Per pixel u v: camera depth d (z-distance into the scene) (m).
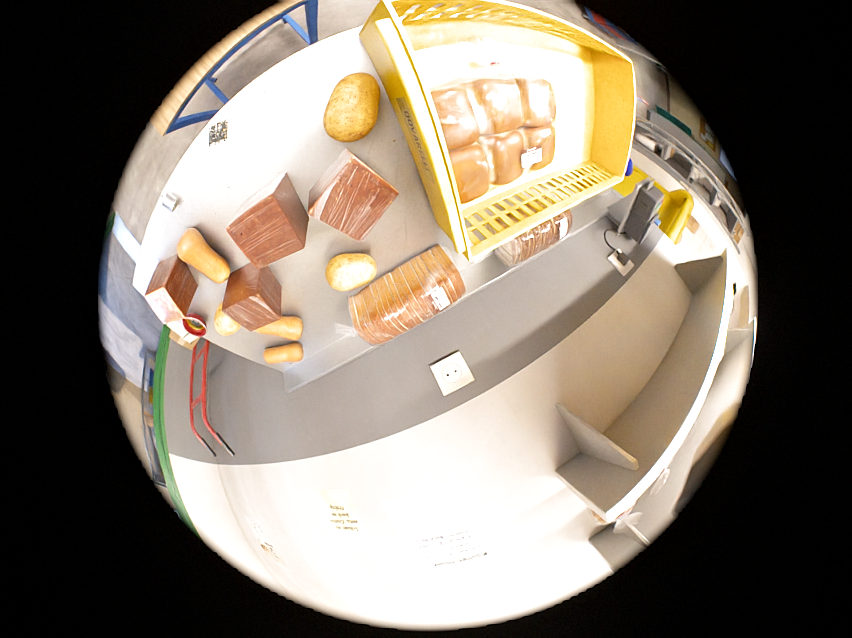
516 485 0.312
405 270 0.463
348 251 0.394
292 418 0.530
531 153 0.283
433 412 0.457
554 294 0.512
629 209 0.412
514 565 0.154
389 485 0.378
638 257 0.464
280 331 0.399
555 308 0.494
